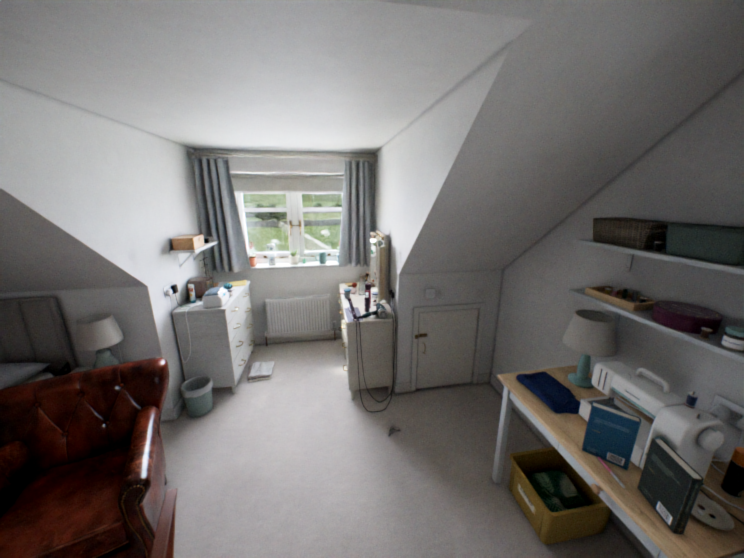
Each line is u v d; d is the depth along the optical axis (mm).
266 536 1514
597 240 1437
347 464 1927
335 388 2688
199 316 2359
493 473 1811
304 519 1596
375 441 2108
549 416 1350
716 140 1110
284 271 3325
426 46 893
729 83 1064
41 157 1294
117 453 1463
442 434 2171
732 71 1020
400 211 2214
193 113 1629
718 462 1110
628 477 1054
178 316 2329
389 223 2610
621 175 1478
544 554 1437
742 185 1045
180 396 2410
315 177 3165
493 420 2306
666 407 1012
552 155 1309
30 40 845
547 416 1350
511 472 1722
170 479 1816
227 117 1716
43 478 1317
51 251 1539
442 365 2651
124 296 2027
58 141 1382
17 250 1497
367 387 2518
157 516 1299
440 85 1212
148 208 2081
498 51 921
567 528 1461
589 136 1229
